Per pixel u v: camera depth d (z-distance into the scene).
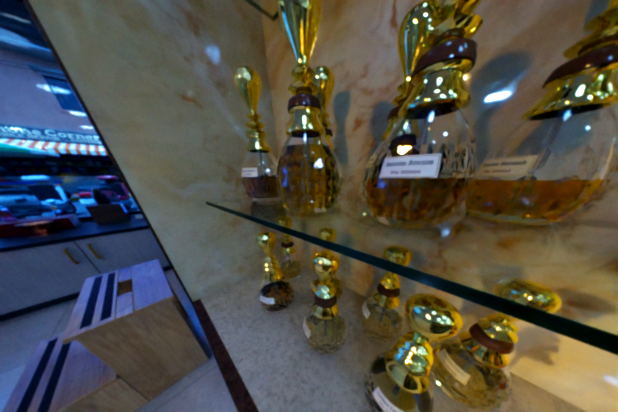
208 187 0.360
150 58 0.253
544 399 0.223
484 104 0.181
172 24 0.258
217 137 0.344
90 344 0.407
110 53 0.228
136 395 0.516
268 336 0.317
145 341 0.492
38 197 3.128
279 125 0.412
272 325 0.341
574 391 0.212
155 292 0.519
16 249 0.810
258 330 0.330
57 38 0.199
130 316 0.444
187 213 0.347
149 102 0.265
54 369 0.481
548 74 0.150
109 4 0.216
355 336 0.315
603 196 0.152
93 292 0.522
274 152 0.445
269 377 0.252
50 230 1.024
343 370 0.260
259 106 0.384
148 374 0.525
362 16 0.226
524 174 0.127
